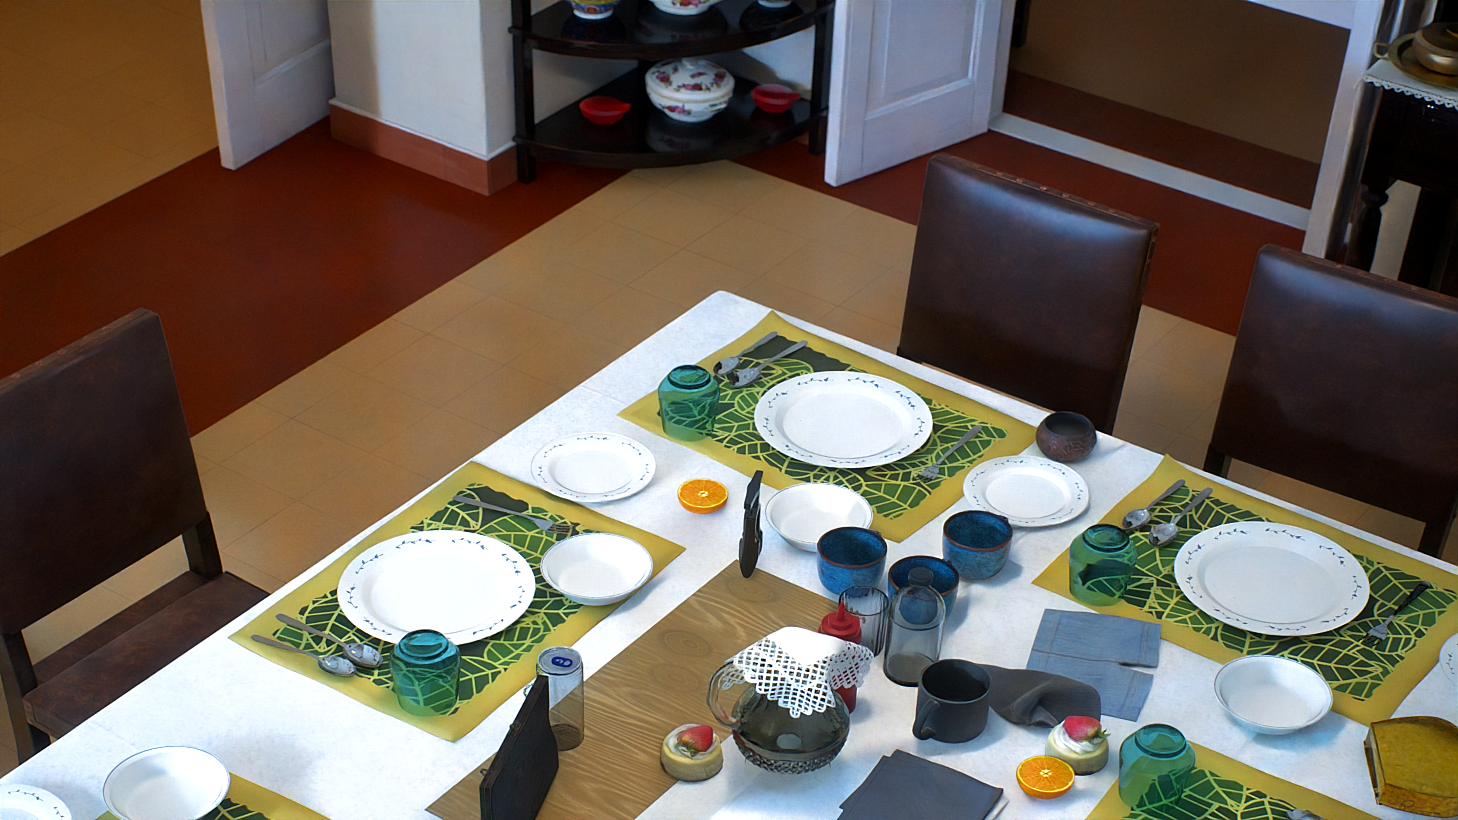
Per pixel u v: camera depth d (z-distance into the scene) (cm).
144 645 380.4
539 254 556.3
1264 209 578.6
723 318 406.9
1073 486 369.2
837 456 375.1
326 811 312.3
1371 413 389.6
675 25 555.5
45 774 316.6
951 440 380.0
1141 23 657.7
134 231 560.5
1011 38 643.9
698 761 316.2
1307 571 355.0
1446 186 457.3
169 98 611.9
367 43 572.7
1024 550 358.6
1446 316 376.3
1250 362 397.5
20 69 622.6
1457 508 396.0
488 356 522.6
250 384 512.3
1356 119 490.5
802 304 541.9
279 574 462.1
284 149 592.5
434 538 354.9
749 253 558.7
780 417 382.6
